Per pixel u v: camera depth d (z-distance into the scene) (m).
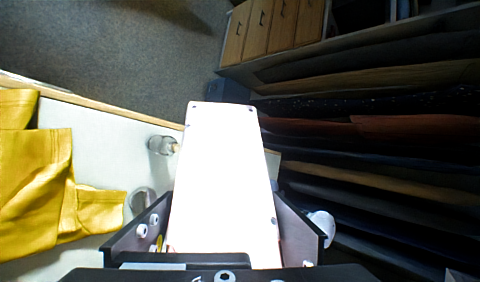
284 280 0.050
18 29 0.732
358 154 0.670
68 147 0.264
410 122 0.591
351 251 1.003
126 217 0.337
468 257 0.429
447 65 0.561
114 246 0.062
